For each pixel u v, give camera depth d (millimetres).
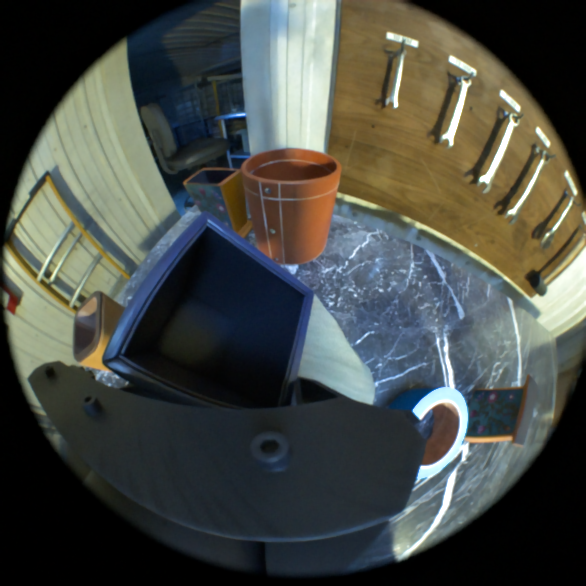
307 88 244
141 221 907
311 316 208
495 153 135
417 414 110
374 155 310
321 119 308
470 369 165
